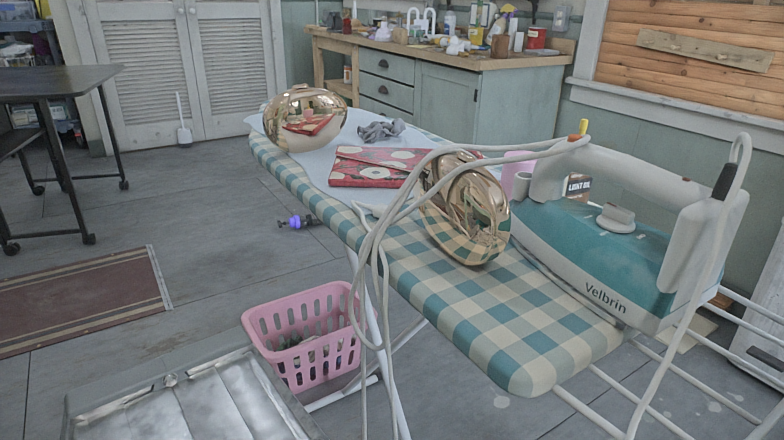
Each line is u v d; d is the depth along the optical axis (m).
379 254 0.557
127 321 1.765
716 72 1.741
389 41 2.531
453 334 0.448
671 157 1.962
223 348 0.558
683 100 1.851
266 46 3.761
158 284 1.984
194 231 2.425
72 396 0.485
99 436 0.464
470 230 0.492
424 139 0.970
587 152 0.476
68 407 0.473
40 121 2.610
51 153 2.699
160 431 0.472
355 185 0.724
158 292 1.935
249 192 2.893
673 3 1.811
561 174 0.514
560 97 2.373
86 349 1.629
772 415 0.374
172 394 0.516
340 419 1.399
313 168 0.799
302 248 2.300
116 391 0.494
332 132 0.889
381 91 2.662
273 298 1.929
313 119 0.849
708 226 0.373
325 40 3.169
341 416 1.409
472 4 2.497
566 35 2.256
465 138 2.177
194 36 3.444
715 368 1.622
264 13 3.651
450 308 0.464
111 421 0.481
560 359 0.404
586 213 0.507
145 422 0.481
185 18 3.364
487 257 0.492
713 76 1.753
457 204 0.500
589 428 1.387
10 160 3.307
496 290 0.494
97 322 1.753
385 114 2.732
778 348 1.473
